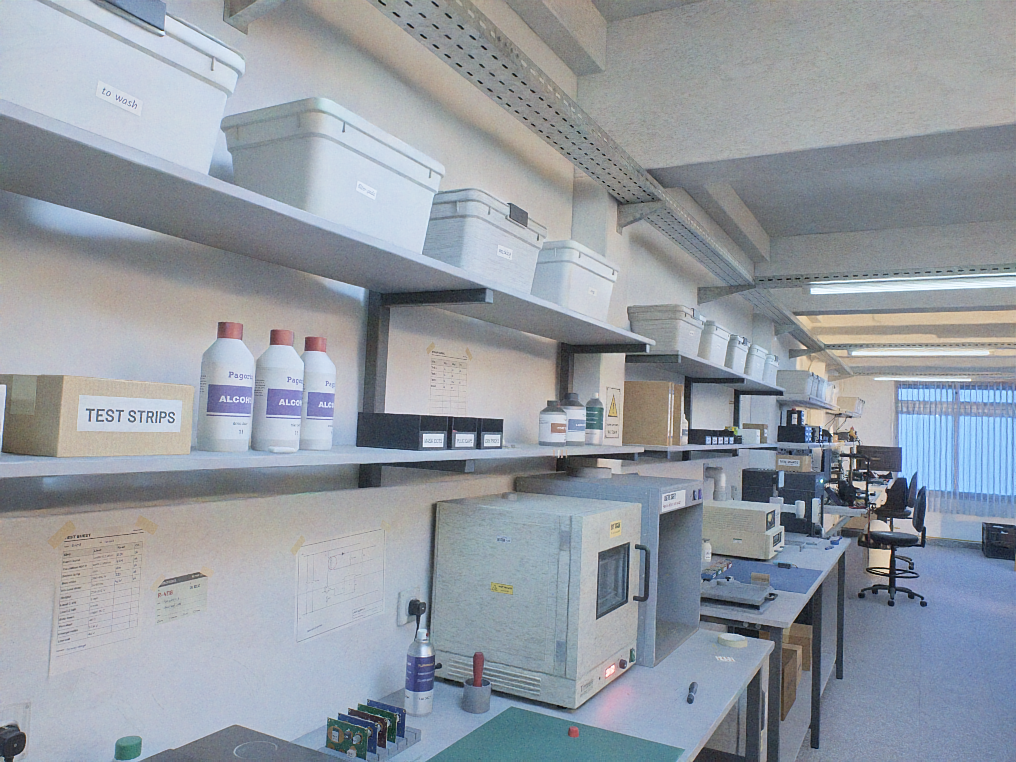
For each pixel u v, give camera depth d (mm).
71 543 1142
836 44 2508
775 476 4873
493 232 1735
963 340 8365
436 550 1947
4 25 819
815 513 4960
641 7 2806
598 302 2315
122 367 1297
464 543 1909
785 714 3823
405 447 1575
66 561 1136
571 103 2131
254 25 1542
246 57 1525
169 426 1067
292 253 1408
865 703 4487
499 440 1856
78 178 997
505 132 2464
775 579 3476
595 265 2253
